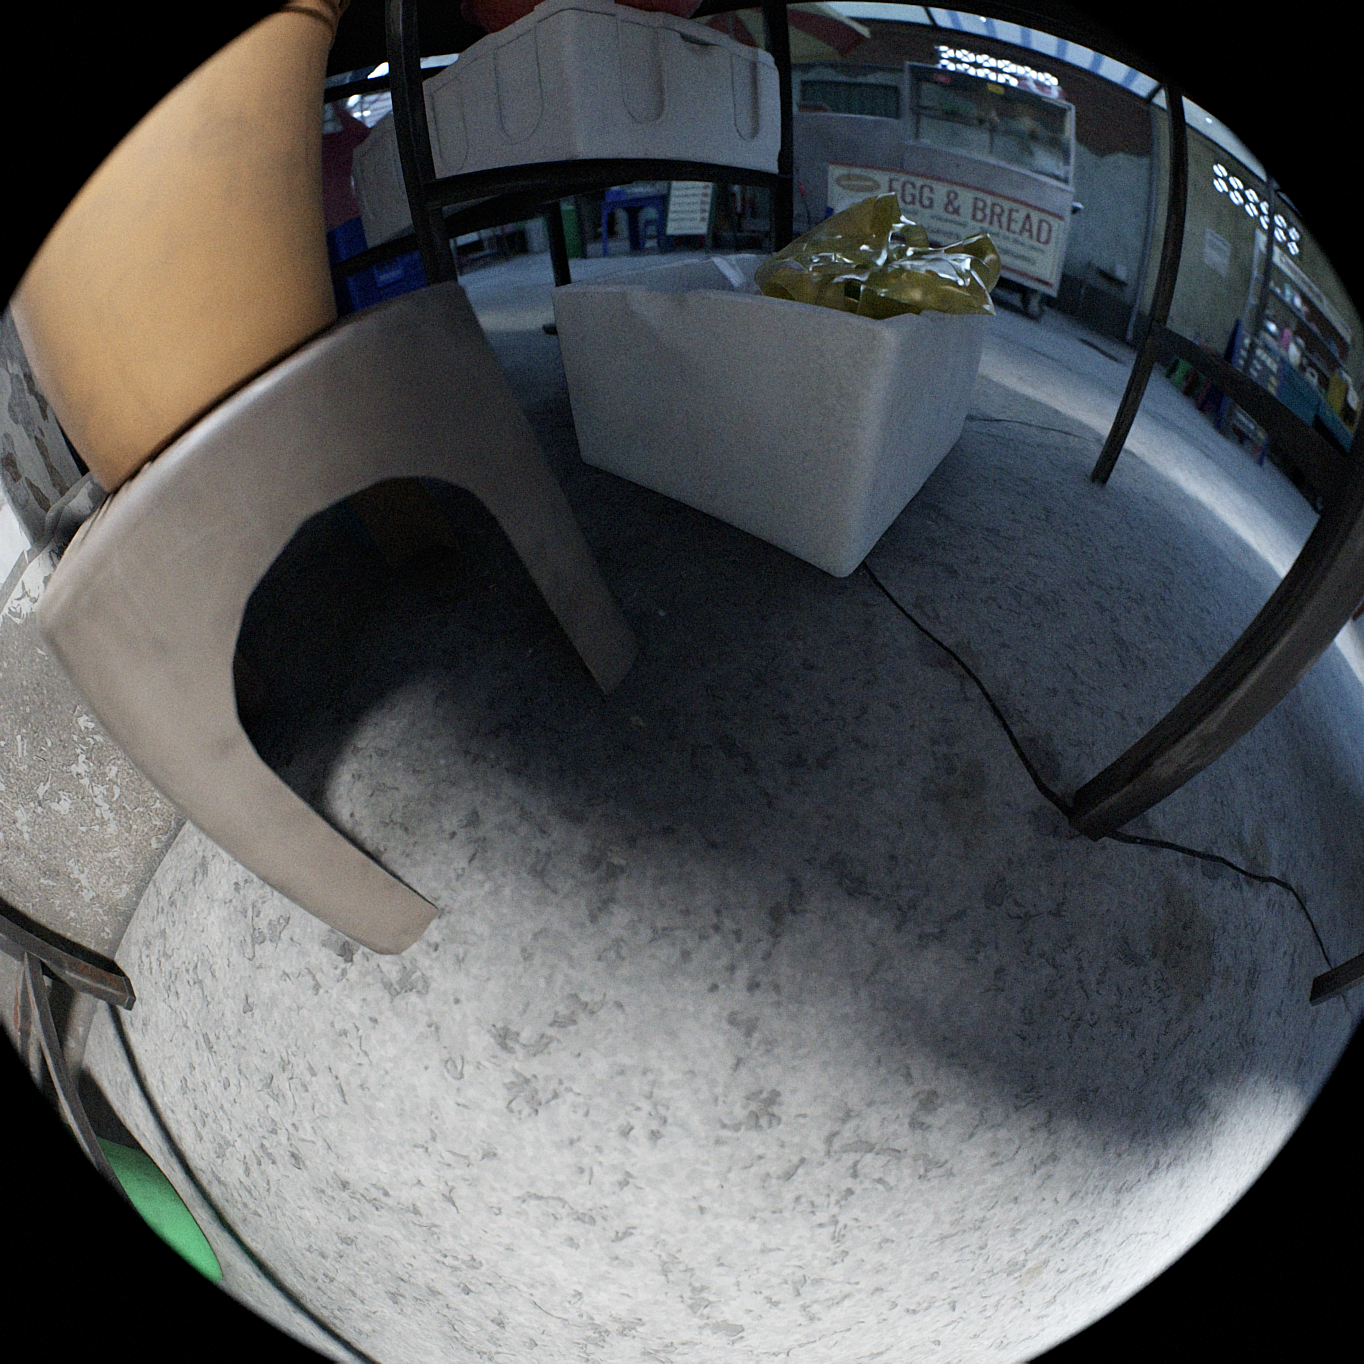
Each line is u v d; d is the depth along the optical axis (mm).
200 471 85
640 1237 121
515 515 211
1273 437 80
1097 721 284
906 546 408
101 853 164
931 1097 160
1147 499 496
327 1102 151
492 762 300
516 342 960
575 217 2475
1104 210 1456
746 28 1102
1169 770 161
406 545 427
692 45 208
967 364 396
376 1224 97
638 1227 126
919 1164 134
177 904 213
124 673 76
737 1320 73
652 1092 180
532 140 258
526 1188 139
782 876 248
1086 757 268
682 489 439
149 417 75
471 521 469
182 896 218
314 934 222
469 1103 170
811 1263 101
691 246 2729
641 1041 197
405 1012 200
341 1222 88
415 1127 154
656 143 297
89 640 62
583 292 333
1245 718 109
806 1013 201
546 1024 202
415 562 436
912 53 1147
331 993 199
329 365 110
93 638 63
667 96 252
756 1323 70
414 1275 74
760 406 317
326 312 132
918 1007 194
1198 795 227
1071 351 1192
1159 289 232
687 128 302
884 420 266
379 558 449
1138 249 1499
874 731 299
